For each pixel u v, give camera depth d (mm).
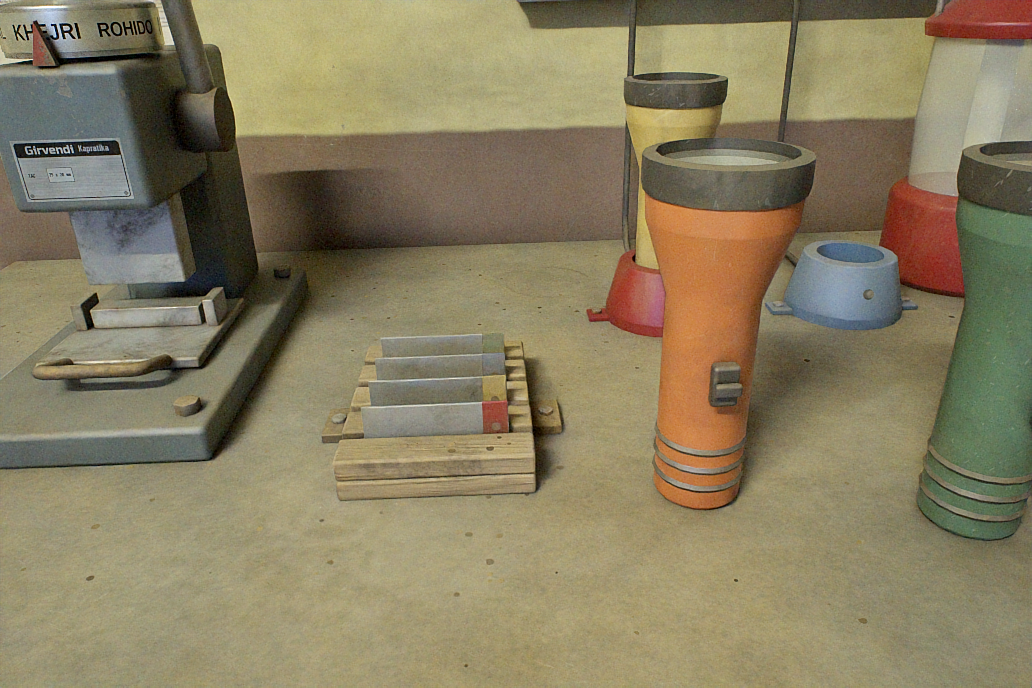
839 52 692
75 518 370
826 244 582
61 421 413
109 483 396
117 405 427
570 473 394
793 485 379
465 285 648
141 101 420
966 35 532
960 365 319
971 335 312
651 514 361
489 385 410
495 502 373
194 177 493
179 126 461
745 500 369
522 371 448
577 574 326
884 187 748
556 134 715
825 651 285
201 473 402
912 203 593
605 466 398
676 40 683
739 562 330
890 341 526
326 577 328
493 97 699
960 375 320
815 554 333
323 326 576
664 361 346
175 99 460
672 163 292
